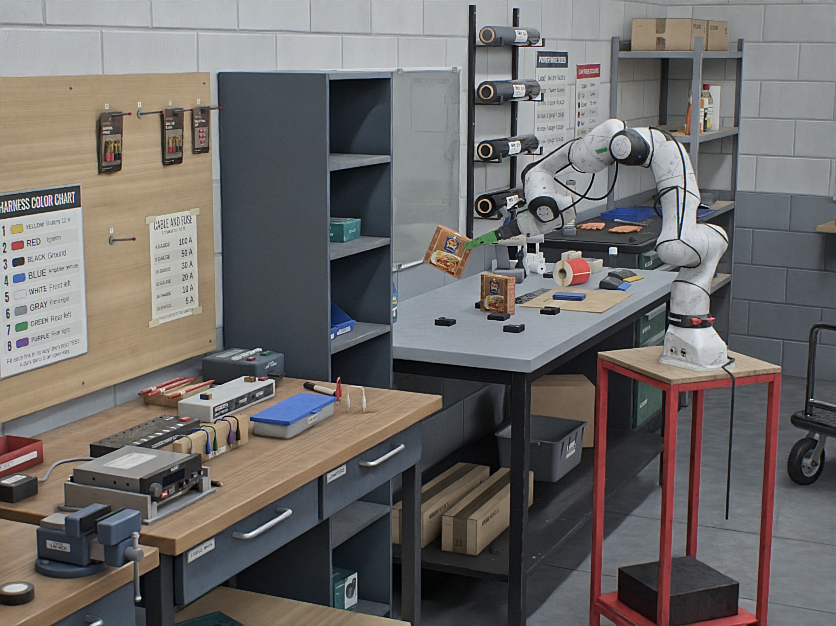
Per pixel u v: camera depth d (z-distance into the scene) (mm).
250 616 3744
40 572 2378
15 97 3054
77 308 3304
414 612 3703
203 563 2702
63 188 3221
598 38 6758
